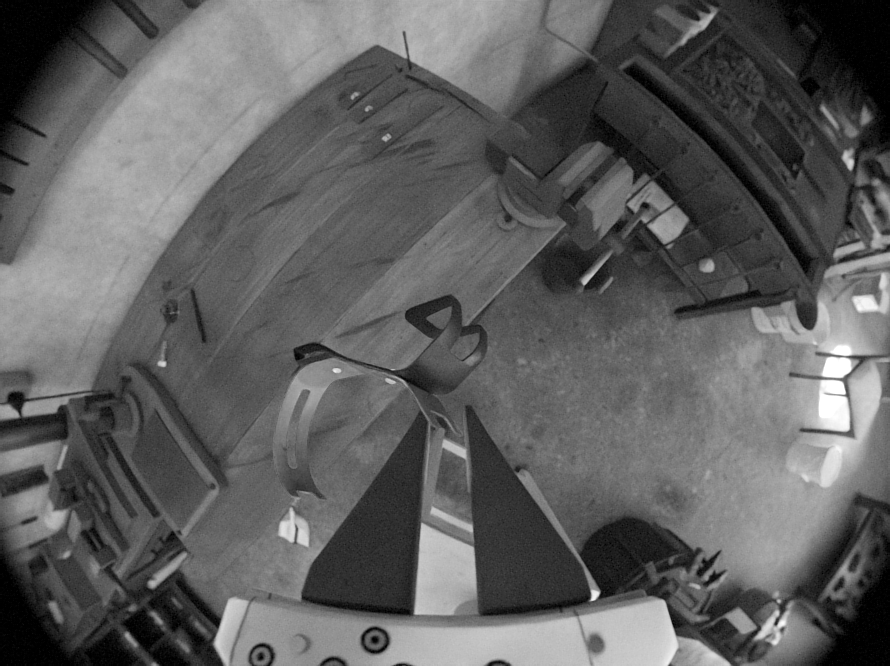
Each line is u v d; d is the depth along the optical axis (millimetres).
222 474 521
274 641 54
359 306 531
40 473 454
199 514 491
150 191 435
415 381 189
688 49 625
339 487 1393
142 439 499
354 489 1390
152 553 709
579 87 1440
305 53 470
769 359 1324
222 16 286
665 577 866
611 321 1379
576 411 1368
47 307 348
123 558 284
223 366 538
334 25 452
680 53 625
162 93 316
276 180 551
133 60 229
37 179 215
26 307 302
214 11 269
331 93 557
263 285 541
